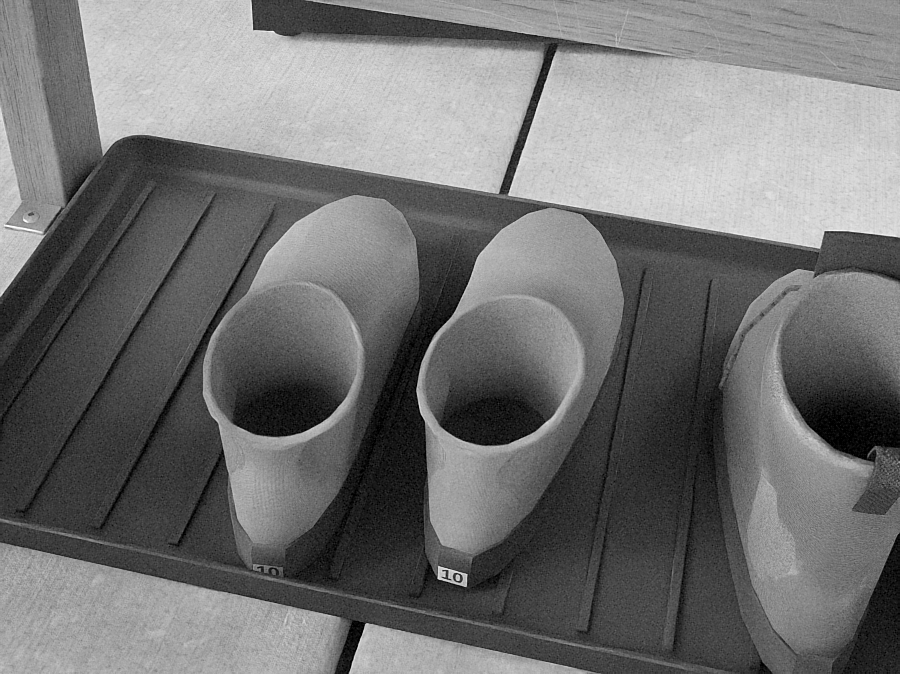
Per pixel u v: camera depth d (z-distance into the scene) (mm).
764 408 620
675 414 820
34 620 698
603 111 1073
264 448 662
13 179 977
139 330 856
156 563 703
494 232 944
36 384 817
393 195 952
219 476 769
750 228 968
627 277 914
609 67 1122
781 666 672
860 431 694
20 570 721
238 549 719
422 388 687
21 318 855
